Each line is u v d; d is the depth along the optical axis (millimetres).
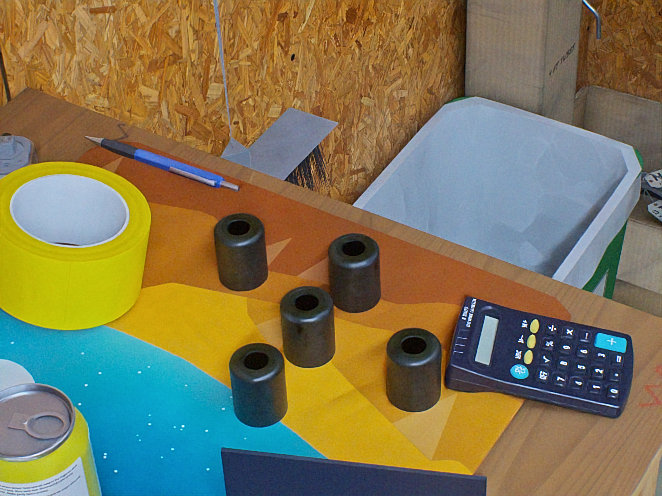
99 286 1082
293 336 1065
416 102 2043
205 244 1178
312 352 1072
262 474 912
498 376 1046
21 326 1122
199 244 1178
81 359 1096
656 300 2352
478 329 1072
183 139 1582
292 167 1575
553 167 2078
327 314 1058
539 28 1985
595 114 2552
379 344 1096
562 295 1128
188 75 1551
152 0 1456
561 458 1020
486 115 2087
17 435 888
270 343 1101
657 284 2312
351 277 1097
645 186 2503
